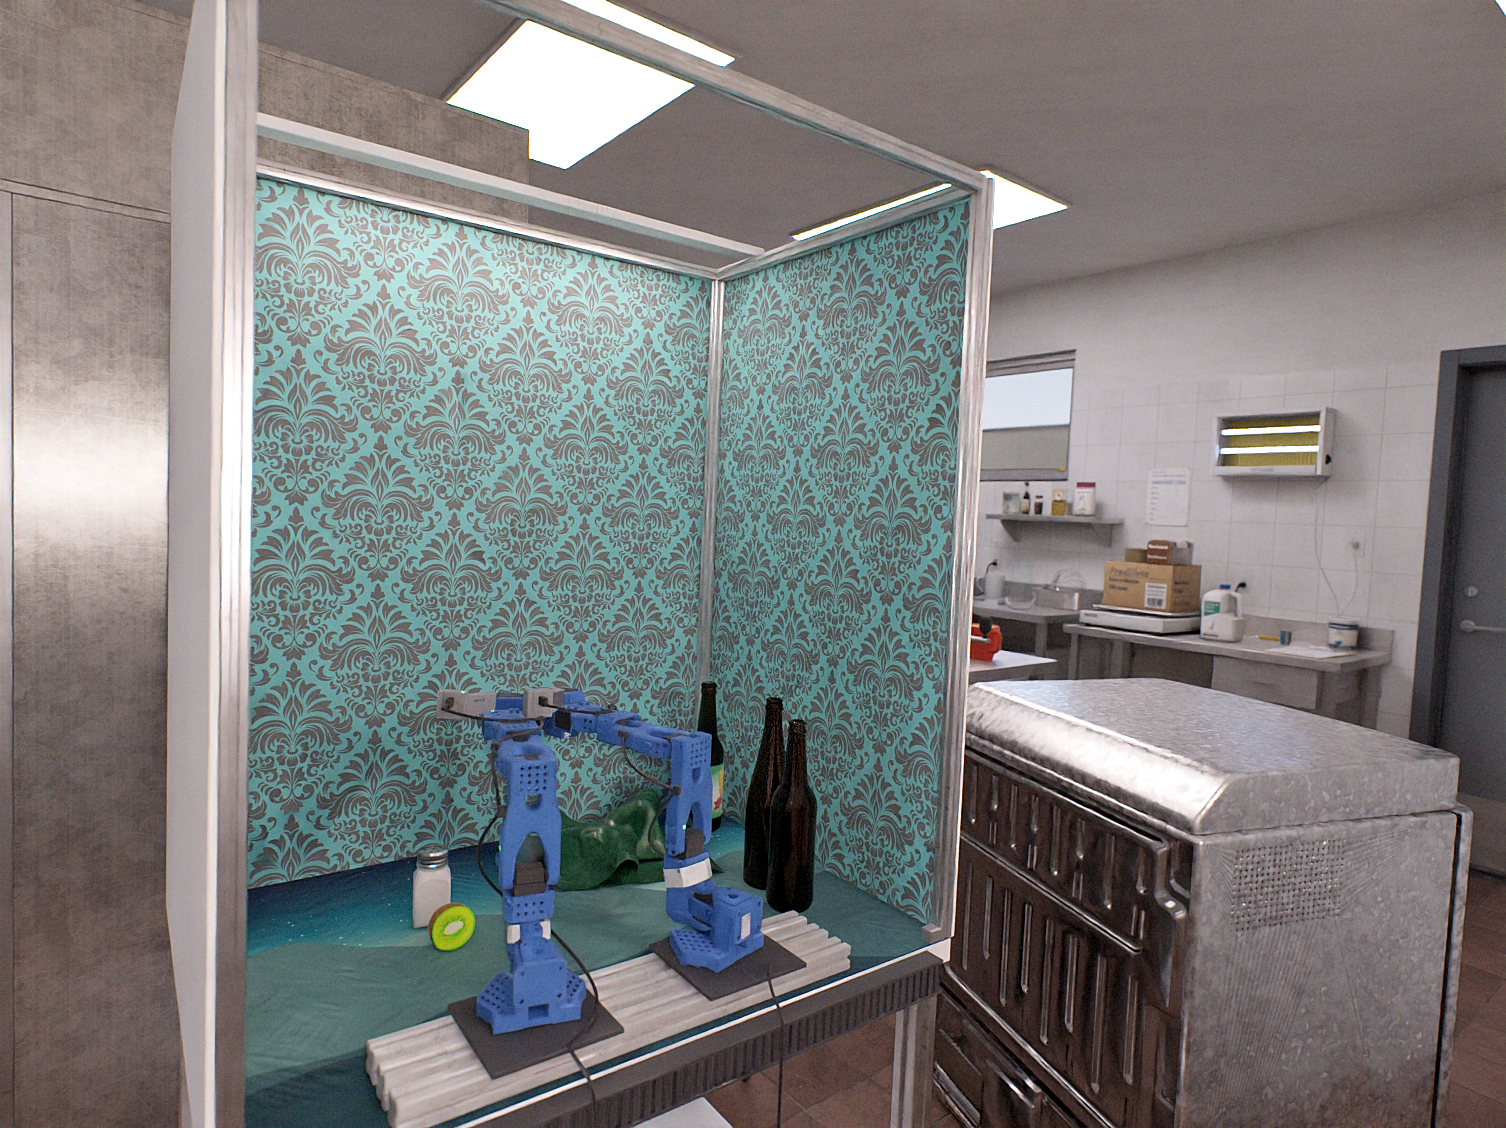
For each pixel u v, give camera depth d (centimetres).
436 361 133.2
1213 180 346.4
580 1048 84.9
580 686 151.3
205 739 66.9
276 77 137.8
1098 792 151.6
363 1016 93.8
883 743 127.8
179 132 97.8
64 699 126.6
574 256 145.3
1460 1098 209.8
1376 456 376.8
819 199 385.6
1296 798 137.5
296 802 125.7
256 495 120.1
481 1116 79.3
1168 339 448.6
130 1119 135.0
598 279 148.2
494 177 123.0
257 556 120.7
